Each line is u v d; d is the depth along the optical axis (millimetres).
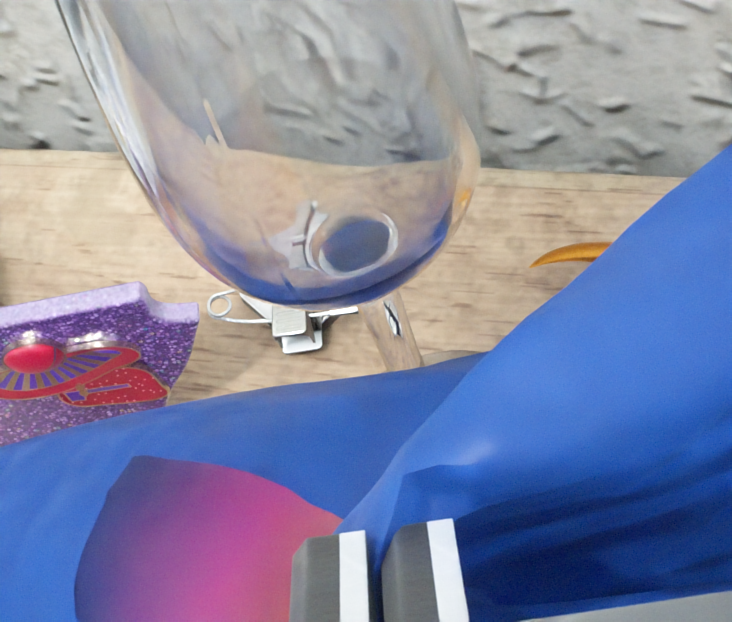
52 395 470
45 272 527
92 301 446
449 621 227
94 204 534
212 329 508
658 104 508
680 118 511
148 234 526
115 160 539
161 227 526
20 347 453
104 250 526
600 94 509
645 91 505
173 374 470
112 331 453
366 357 495
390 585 243
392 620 232
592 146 529
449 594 235
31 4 523
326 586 243
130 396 473
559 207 504
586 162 536
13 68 550
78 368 462
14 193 541
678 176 533
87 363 460
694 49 487
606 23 485
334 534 260
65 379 465
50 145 579
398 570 244
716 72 492
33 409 478
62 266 527
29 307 449
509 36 497
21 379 464
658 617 194
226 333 506
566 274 494
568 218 502
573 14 485
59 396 471
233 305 510
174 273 518
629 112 513
